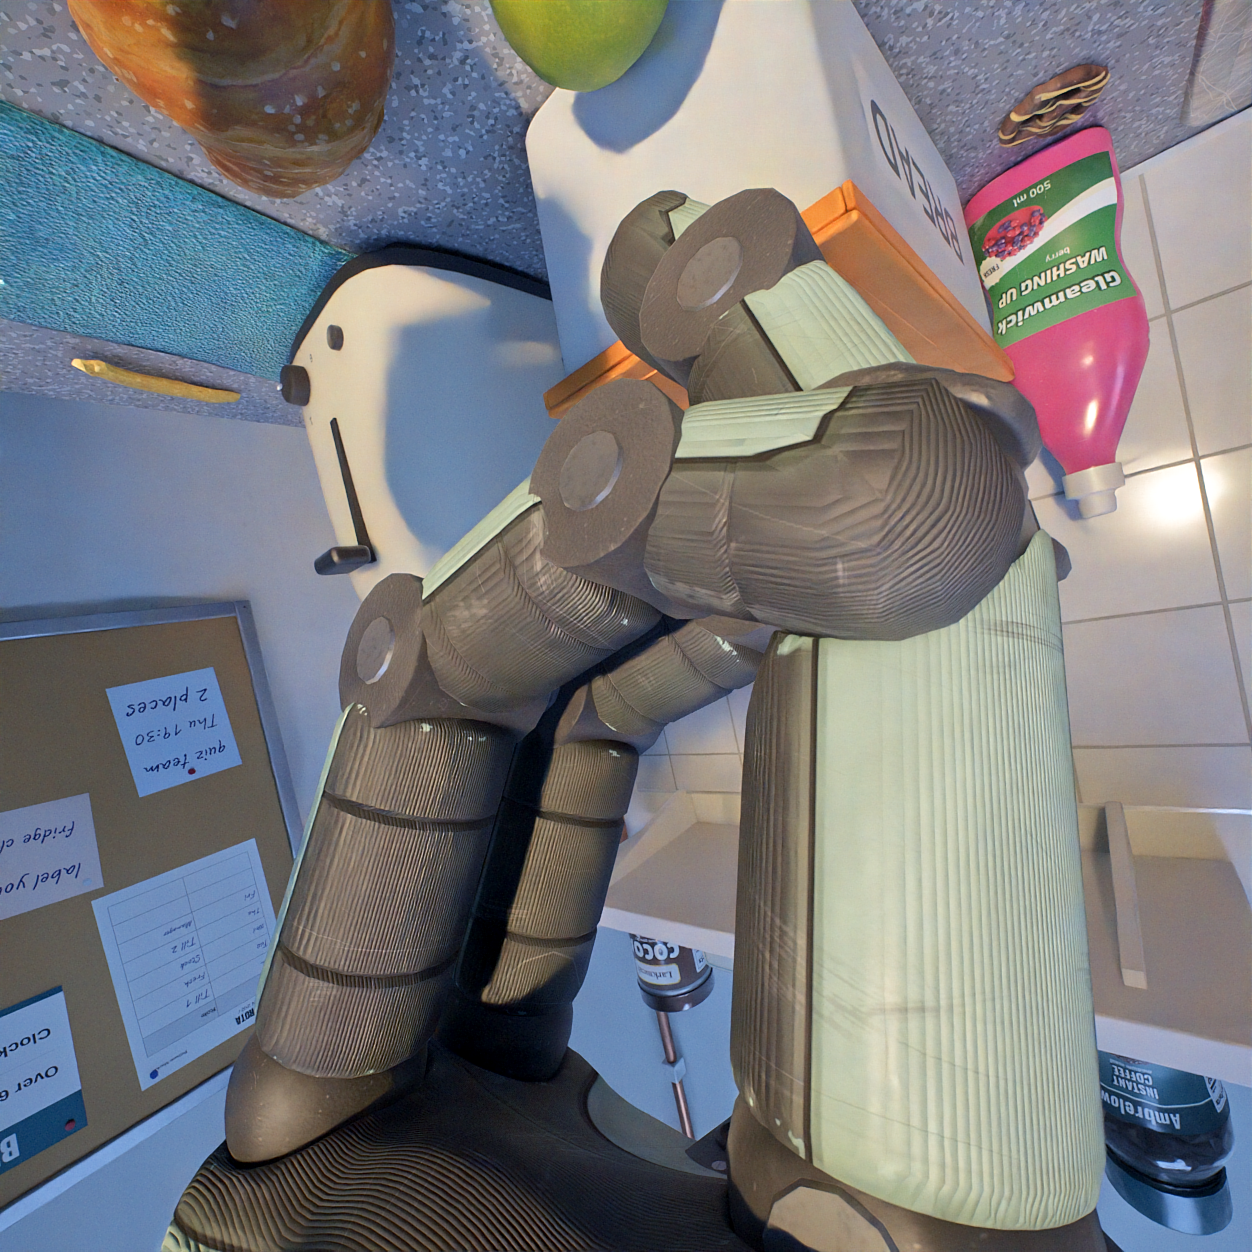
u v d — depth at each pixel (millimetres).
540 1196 52
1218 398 374
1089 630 435
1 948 646
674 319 77
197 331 341
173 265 286
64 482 754
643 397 56
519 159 272
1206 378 376
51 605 727
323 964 71
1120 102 320
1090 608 432
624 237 90
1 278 273
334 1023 71
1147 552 407
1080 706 445
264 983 76
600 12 157
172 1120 726
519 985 93
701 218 78
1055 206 341
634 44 170
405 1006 75
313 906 73
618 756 100
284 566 941
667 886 556
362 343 306
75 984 685
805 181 176
